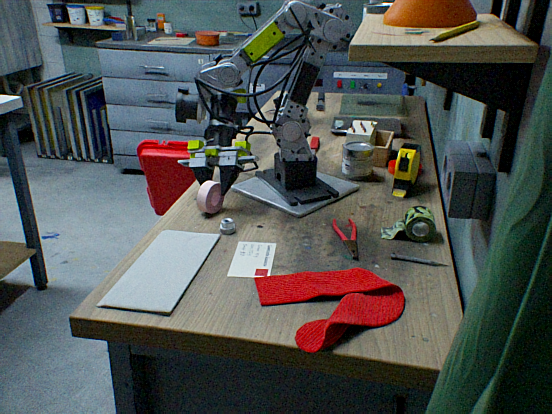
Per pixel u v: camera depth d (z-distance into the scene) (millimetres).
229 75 1122
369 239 1053
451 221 1108
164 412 977
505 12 733
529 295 222
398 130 1662
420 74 653
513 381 250
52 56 4394
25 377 2003
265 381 898
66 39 4315
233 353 795
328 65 3049
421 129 1730
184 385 941
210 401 943
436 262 965
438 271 949
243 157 1129
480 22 724
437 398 312
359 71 3025
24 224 2367
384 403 861
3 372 2031
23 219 2357
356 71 3028
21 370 2037
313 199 1185
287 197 1188
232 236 1065
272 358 782
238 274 934
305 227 1101
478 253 808
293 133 1180
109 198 3439
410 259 976
